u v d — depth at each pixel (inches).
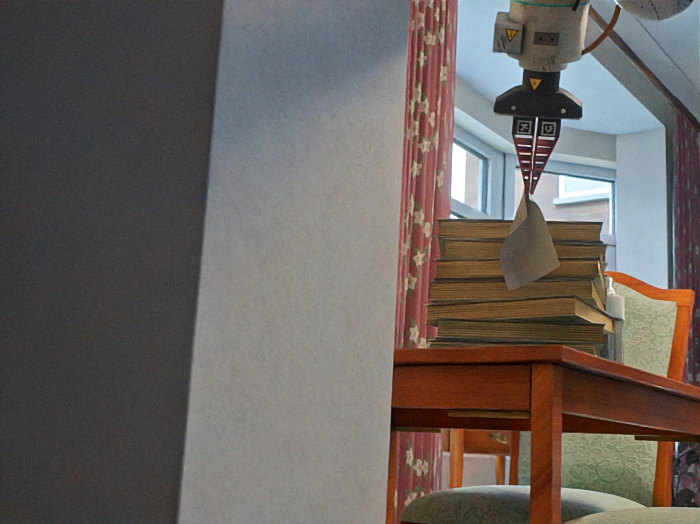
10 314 30.96
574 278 49.80
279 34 29.42
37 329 29.90
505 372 44.13
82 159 30.25
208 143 26.64
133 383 26.65
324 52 31.31
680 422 57.74
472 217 172.16
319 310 30.05
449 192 102.05
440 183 99.13
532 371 43.20
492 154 180.77
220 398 26.07
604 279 53.49
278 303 28.41
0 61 34.52
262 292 27.85
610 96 167.26
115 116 29.64
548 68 45.64
